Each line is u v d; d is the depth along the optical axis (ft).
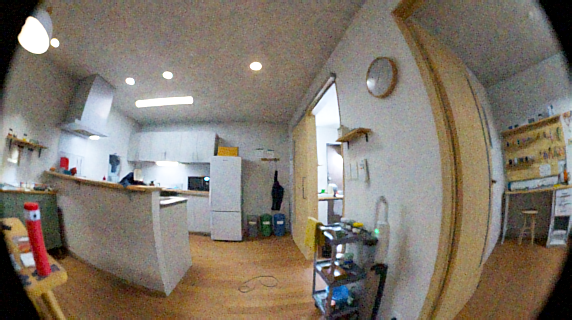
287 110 9.848
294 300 3.624
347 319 2.517
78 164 3.860
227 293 3.720
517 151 2.572
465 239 1.366
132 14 1.999
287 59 5.341
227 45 4.405
